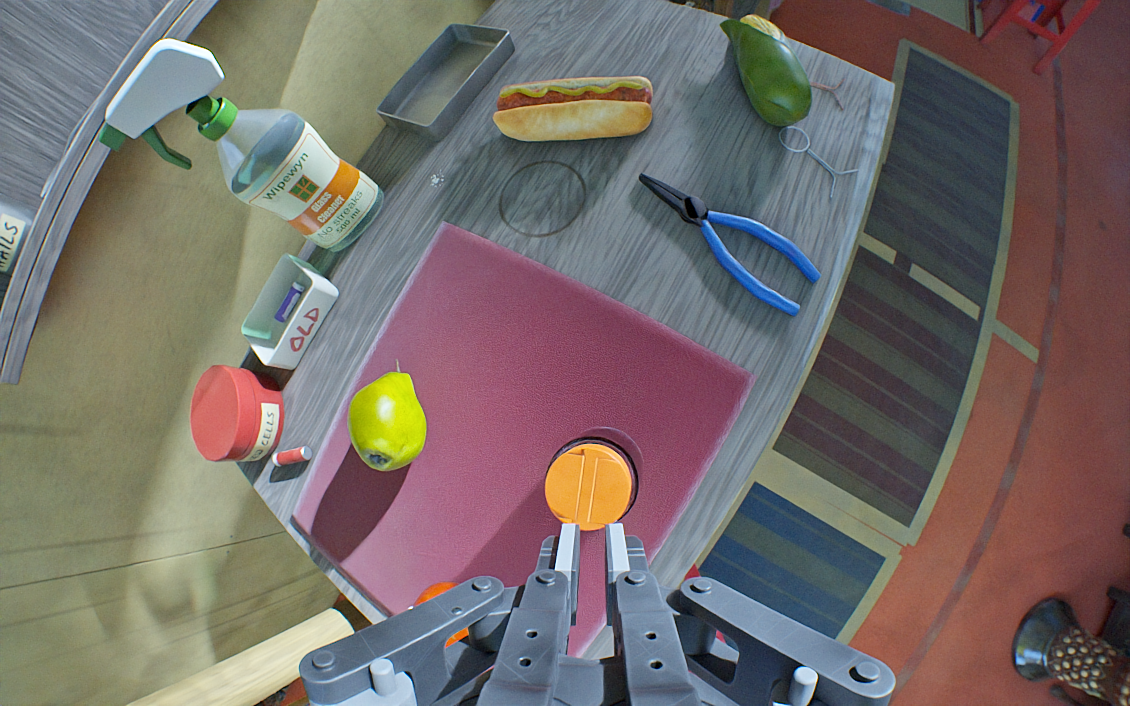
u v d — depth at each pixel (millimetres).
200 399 337
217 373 336
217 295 399
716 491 264
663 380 290
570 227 338
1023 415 694
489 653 91
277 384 385
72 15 141
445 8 452
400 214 389
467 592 96
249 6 261
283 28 304
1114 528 503
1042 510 614
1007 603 588
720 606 82
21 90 136
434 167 393
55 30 137
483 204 366
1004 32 885
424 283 360
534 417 308
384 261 381
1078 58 756
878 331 883
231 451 316
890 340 868
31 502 238
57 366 245
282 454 350
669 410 284
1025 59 841
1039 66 790
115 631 370
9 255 149
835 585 772
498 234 354
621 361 301
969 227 844
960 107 907
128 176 250
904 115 966
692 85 341
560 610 82
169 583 462
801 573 807
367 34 388
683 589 92
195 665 572
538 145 366
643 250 318
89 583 321
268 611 769
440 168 390
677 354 291
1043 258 742
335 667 62
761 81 275
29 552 239
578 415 300
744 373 275
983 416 740
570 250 333
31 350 216
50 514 261
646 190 328
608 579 107
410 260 373
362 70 414
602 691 60
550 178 354
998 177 831
